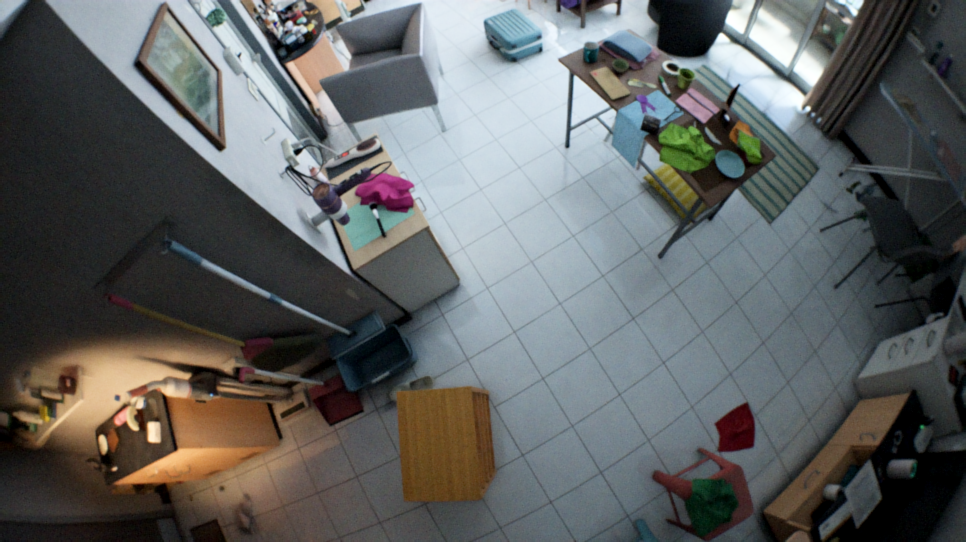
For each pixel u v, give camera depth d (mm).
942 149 967
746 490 1093
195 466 1518
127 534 1336
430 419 1355
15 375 689
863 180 1868
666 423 1666
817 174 1984
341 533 1706
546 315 2023
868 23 1200
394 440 1892
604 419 1746
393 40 2409
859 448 1024
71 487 1148
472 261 2229
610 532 1495
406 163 2614
